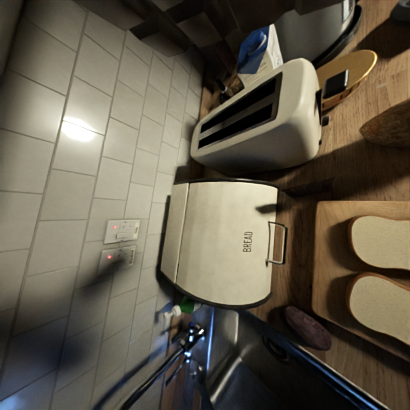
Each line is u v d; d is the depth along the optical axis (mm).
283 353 384
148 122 393
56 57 255
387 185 202
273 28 214
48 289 256
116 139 333
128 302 366
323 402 314
